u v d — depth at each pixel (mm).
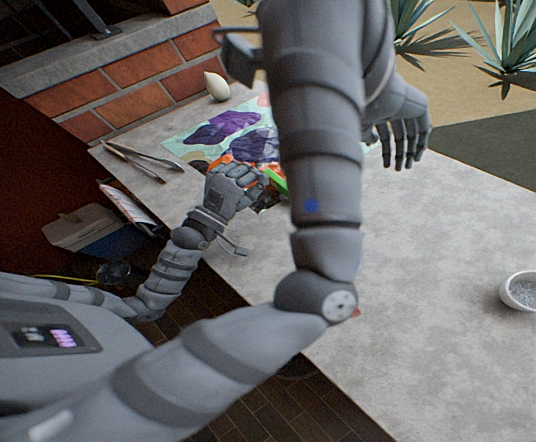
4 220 1241
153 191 519
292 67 93
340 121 106
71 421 87
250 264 412
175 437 108
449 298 350
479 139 1744
